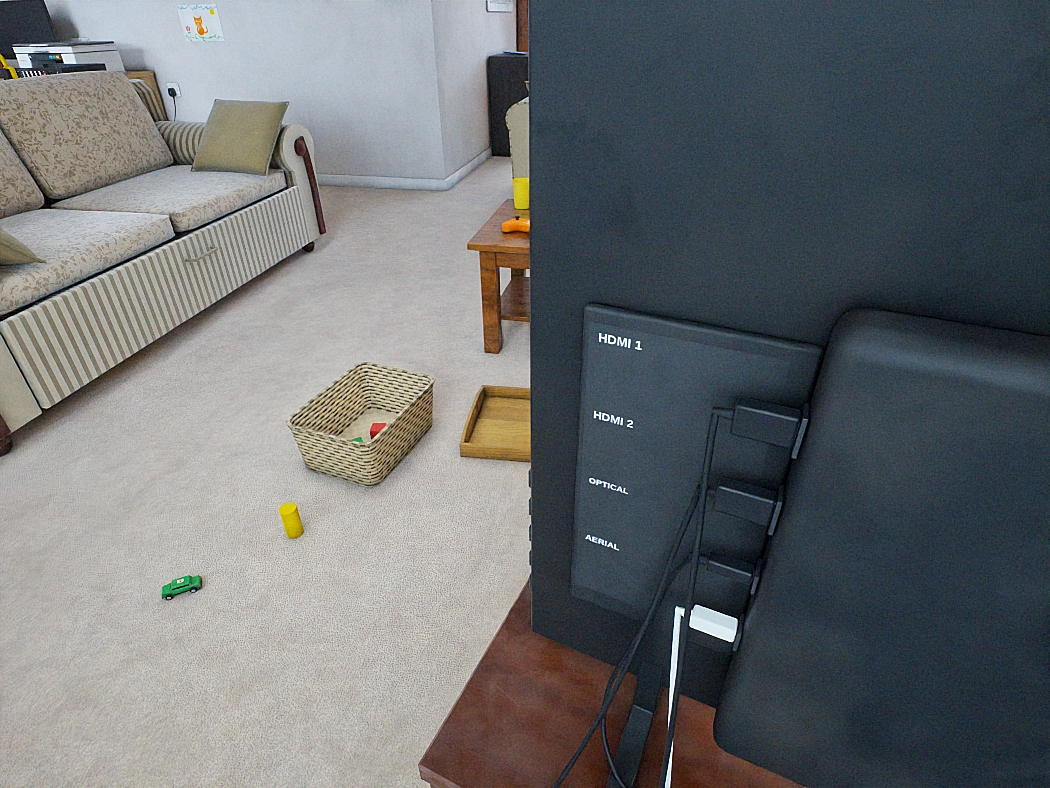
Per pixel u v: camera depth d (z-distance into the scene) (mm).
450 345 2177
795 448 319
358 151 4094
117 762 959
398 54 3708
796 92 271
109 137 2398
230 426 1754
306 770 949
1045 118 238
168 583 1266
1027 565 286
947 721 354
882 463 293
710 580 434
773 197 297
